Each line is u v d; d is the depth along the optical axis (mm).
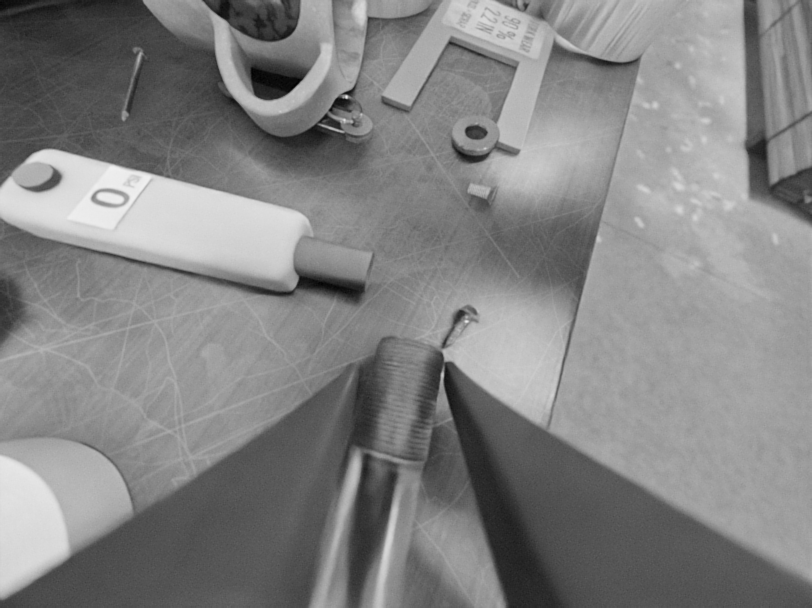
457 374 88
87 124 130
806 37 1657
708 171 1561
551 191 155
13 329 96
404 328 115
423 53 178
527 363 117
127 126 133
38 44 143
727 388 1086
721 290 1261
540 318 125
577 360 1043
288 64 132
